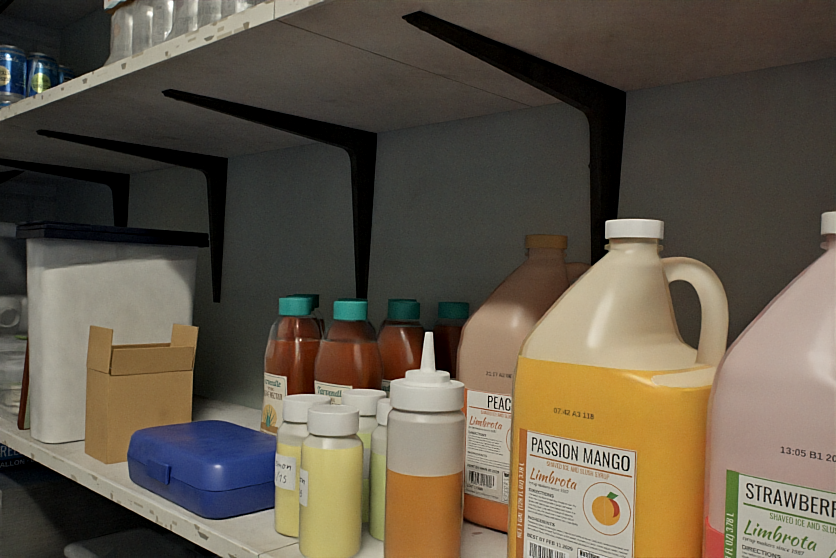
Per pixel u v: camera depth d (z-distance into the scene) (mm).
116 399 909
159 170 1566
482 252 964
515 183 929
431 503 590
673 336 562
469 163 981
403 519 594
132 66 804
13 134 1206
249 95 894
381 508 666
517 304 710
